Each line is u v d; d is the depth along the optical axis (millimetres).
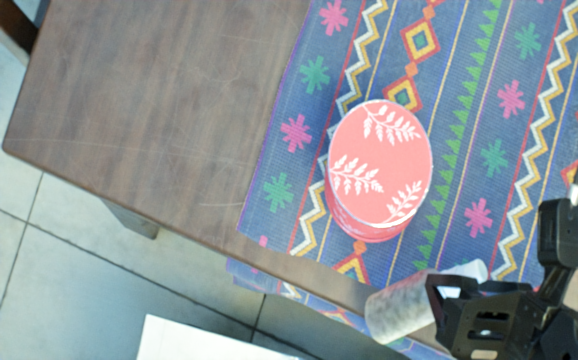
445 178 1337
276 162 1337
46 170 1340
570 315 1142
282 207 1331
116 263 2079
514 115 1345
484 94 1348
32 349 2062
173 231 1337
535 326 1083
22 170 2096
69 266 2078
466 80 1349
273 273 1328
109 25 1356
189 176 1338
